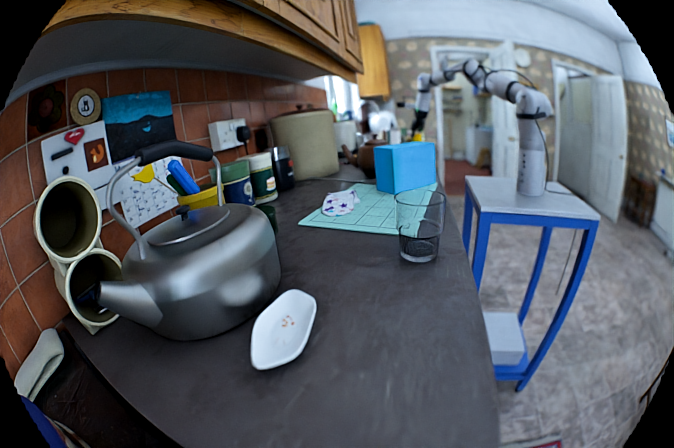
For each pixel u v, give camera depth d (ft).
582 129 8.441
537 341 3.410
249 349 0.765
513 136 7.063
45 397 0.350
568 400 2.133
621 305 3.085
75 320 0.853
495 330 3.062
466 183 2.884
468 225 3.093
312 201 2.170
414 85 9.244
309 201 2.181
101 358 0.657
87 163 1.009
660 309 1.996
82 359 0.672
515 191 2.241
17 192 0.523
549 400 2.321
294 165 2.894
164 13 0.625
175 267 0.700
